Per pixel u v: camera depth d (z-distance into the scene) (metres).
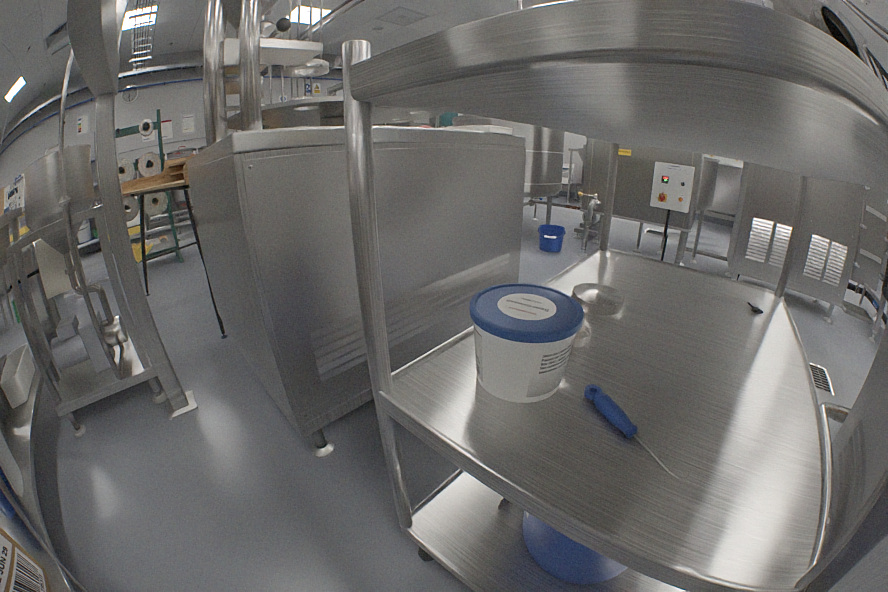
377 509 0.694
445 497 0.572
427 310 0.956
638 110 0.242
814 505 0.144
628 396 0.359
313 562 0.546
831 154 0.153
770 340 0.436
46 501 0.278
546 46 0.137
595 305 0.552
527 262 2.383
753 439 0.260
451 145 0.854
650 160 1.929
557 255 2.545
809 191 1.284
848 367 0.903
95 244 3.298
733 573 0.134
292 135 0.543
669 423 0.309
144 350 0.888
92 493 0.488
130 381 0.829
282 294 0.615
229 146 0.484
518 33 0.143
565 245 2.817
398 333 0.890
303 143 0.564
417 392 0.382
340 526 0.642
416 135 0.759
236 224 0.563
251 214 0.529
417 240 0.856
